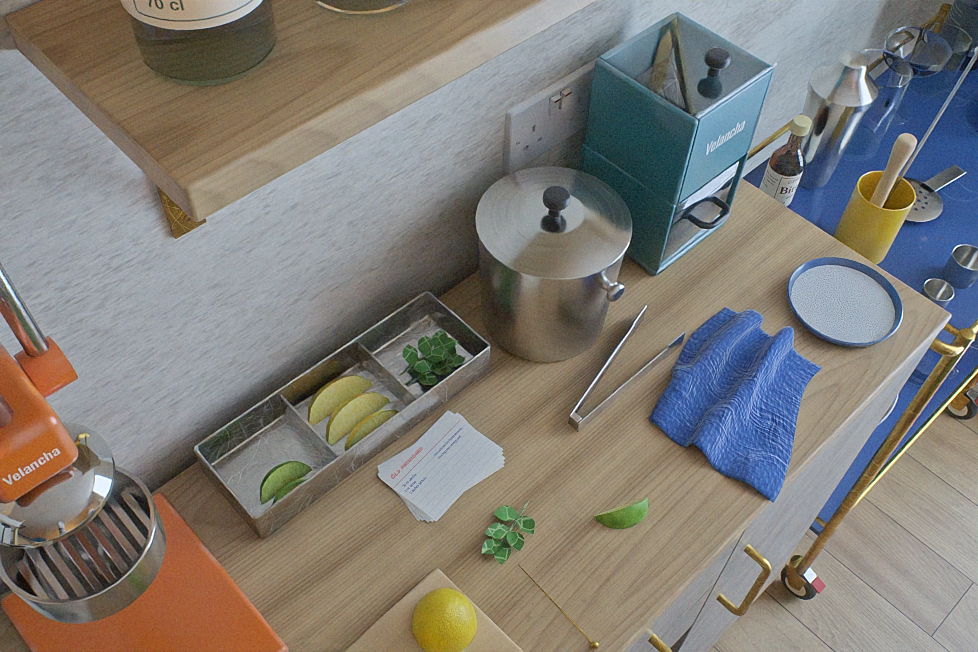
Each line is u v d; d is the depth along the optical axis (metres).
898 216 1.236
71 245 0.705
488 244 0.935
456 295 1.095
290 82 0.535
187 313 0.840
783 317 1.091
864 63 1.251
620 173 1.057
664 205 1.031
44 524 0.554
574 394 1.016
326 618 0.857
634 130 1.002
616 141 1.033
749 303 1.102
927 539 1.916
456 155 0.984
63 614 0.619
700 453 0.976
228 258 0.834
